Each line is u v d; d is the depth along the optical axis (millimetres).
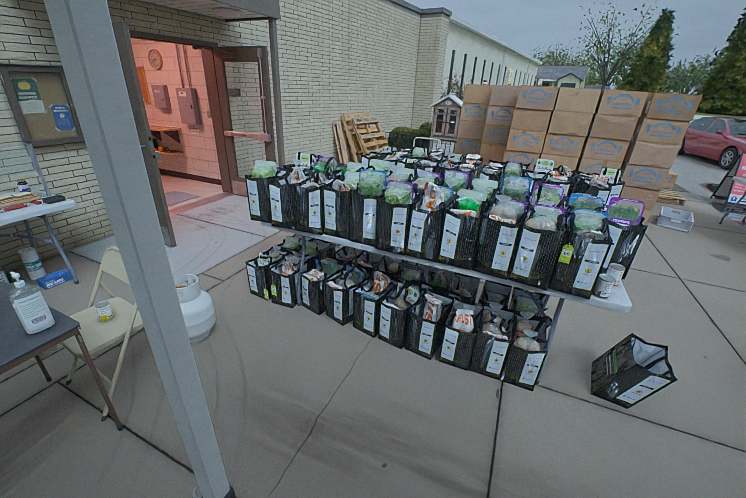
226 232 4087
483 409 1953
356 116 7336
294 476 1570
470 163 3875
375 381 2111
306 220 2310
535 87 4658
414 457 1679
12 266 3088
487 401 2005
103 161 293
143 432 1727
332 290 2519
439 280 2753
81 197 3504
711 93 39255
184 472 1559
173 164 6256
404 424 1846
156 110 5893
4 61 2736
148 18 3701
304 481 1552
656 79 43014
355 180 2376
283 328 2532
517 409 1961
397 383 2104
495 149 5655
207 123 5510
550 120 4812
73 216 3477
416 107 9640
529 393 2070
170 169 6347
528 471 1633
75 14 244
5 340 1314
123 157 298
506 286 2603
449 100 7679
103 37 263
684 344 2538
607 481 1596
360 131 7152
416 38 8839
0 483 1456
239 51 4369
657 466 1668
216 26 4502
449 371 2212
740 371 2291
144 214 328
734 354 2450
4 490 1432
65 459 1575
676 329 2706
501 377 2145
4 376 1991
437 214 1901
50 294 2776
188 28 4163
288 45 5609
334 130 7091
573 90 4496
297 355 2285
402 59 8569
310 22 5854
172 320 385
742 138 9698
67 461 1568
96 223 3689
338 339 2449
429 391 2057
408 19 8307
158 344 388
